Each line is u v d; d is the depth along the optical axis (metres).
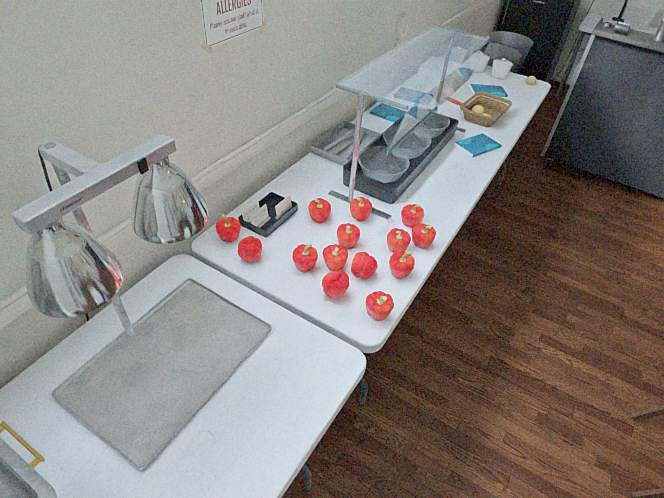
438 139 2.163
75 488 0.967
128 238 1.369
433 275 2.545
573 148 3.176
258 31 1.500
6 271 1.077
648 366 2.173
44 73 0.964
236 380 1.187
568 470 1.785
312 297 1.412
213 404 1.134
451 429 1.889
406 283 1.479
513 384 2.063
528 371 2.118
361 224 1.684
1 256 1.051
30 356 1.240
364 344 1.299
